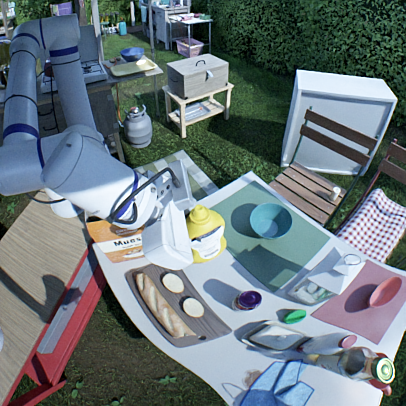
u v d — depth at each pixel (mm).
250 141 2040
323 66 2804
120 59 1935
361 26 2079
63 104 796
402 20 1724
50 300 311
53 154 288
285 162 1689
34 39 666
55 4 5458
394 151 761
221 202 744
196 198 1446
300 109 1516
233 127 2261
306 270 430
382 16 1989
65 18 775
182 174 336
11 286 257
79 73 822
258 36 3459
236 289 411
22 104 425
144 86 3150
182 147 1986
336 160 1509
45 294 334
